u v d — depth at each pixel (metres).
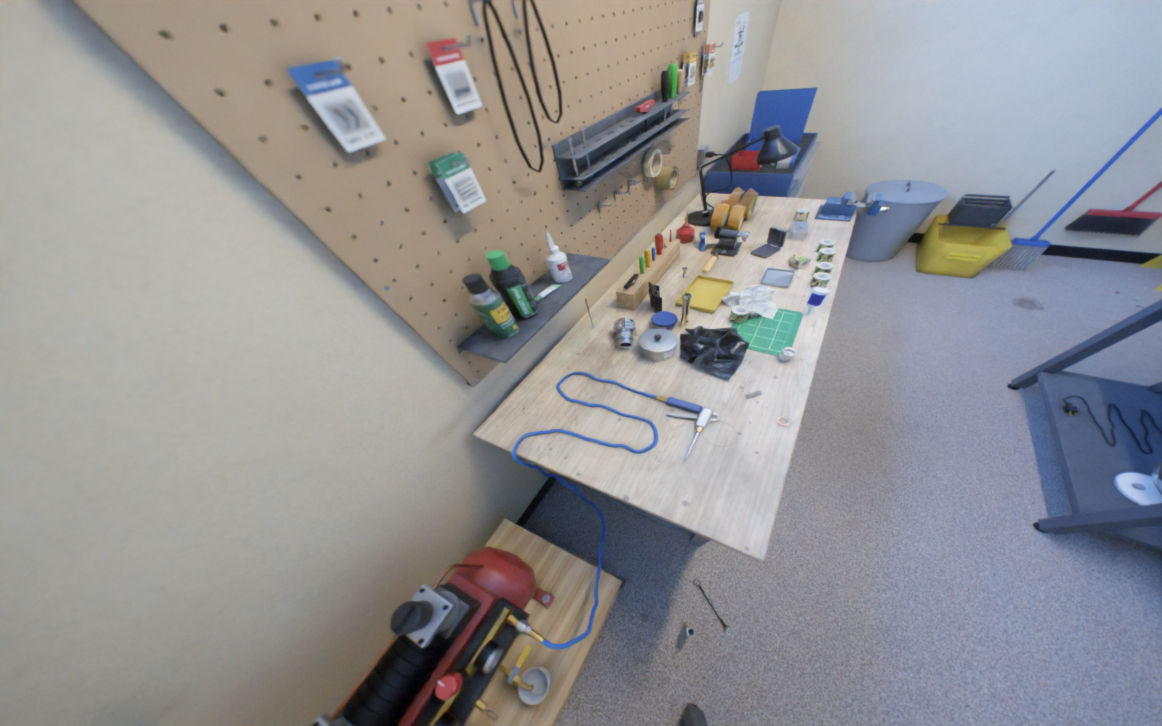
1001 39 1.718
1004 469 1.447
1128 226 2.035
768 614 1.206
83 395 0.365
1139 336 1.829
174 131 0.353
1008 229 2.344
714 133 1.776
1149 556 1.197
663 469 0.795
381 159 0.502
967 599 1.173
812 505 1.435
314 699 0.818
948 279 2.317
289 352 0.512
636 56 0.934
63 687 0.435
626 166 1.101
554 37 0.683
